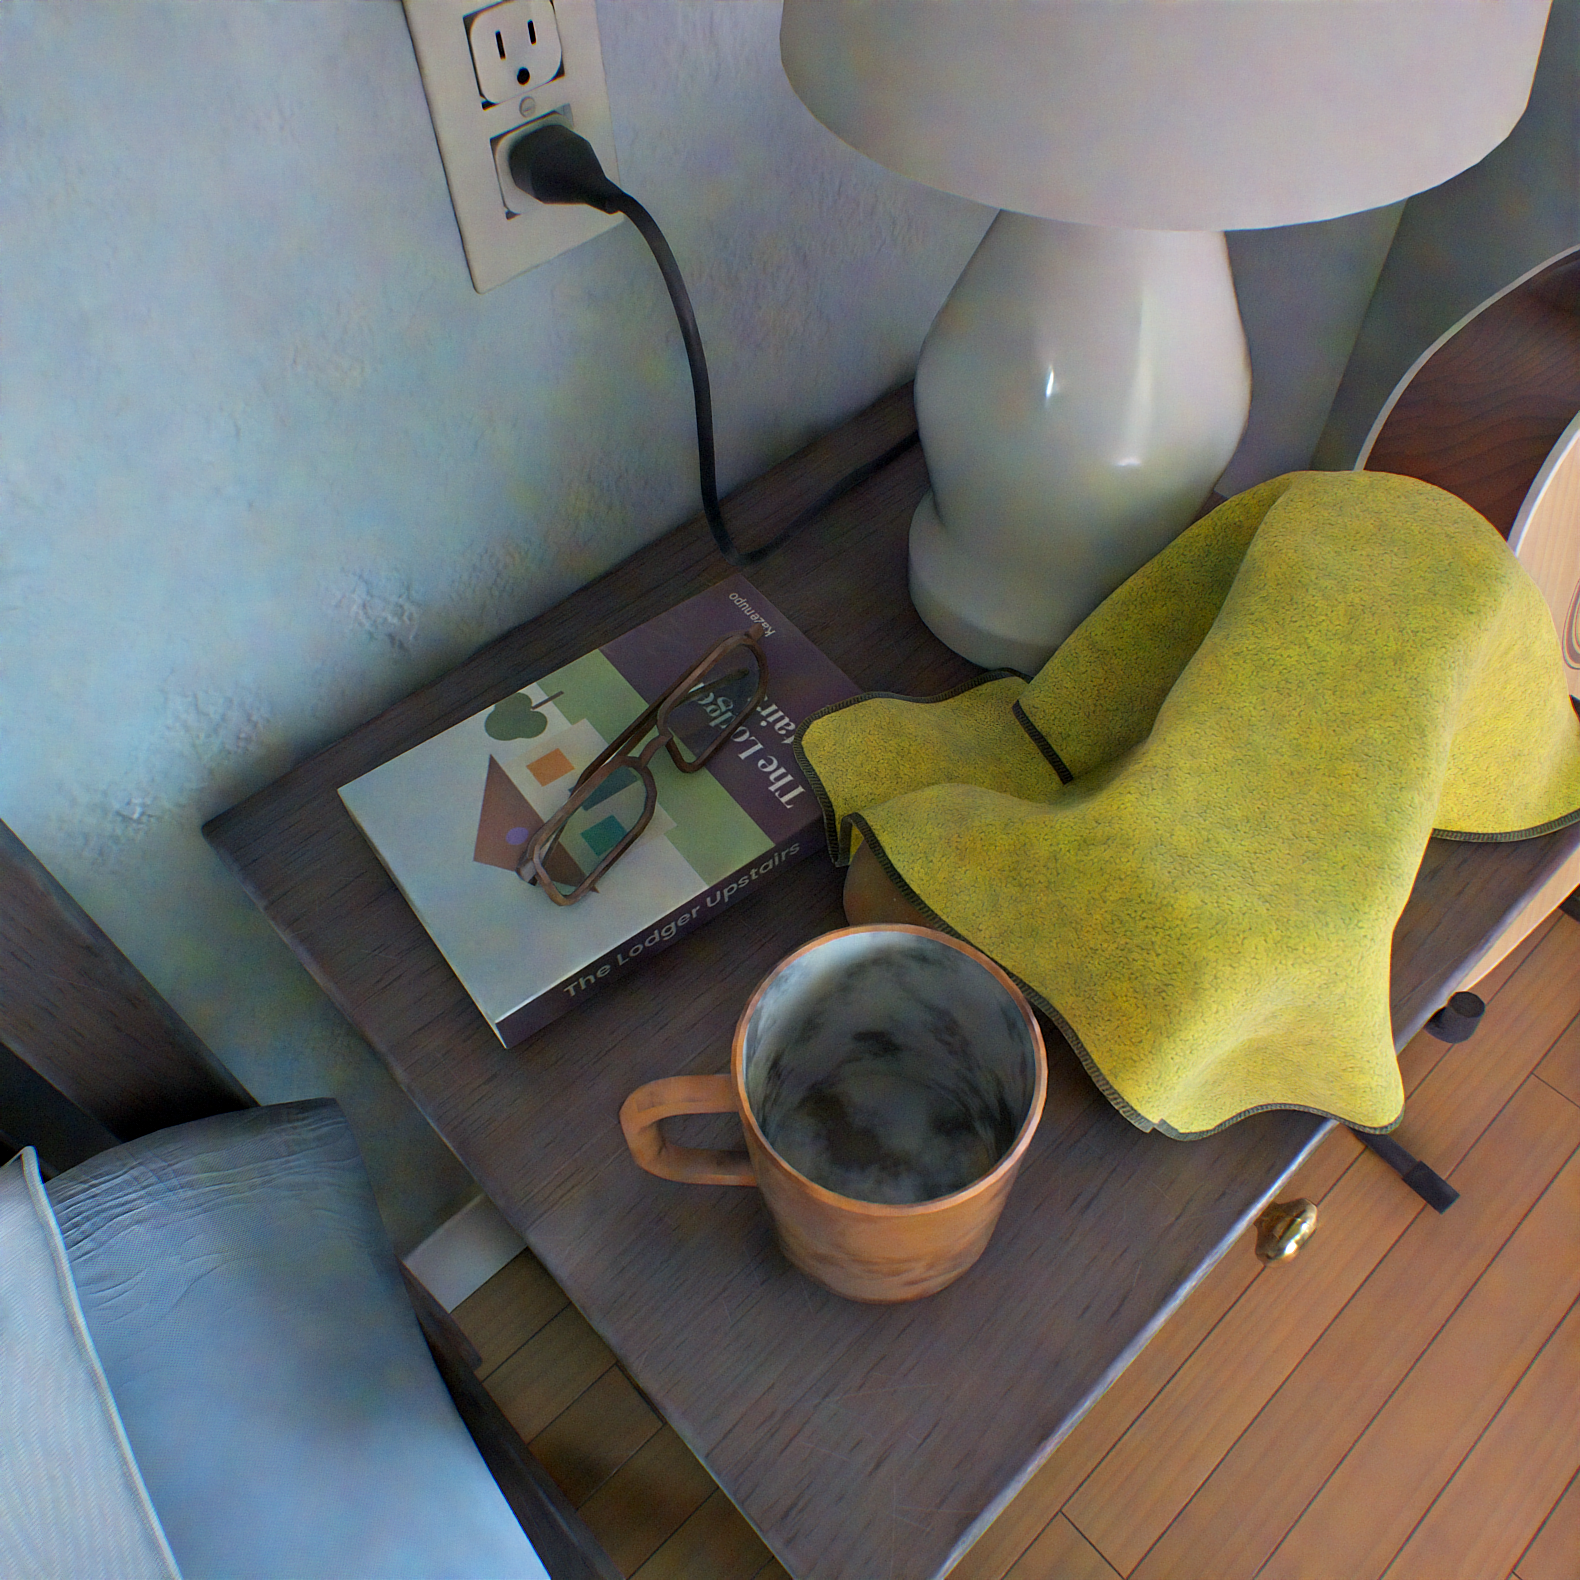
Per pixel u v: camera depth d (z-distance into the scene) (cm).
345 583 52.0
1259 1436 91.7
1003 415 45.1
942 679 55.1
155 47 36.2
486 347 50.0
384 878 50.0
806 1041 40.5
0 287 37.1
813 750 49.9
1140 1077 37.1
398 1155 81.8
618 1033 45.8
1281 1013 37.8
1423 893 48.2
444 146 43.4
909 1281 37.6
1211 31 29.6
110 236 38.3
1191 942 36.5
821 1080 43.3
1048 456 45.0
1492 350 69.8
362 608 53.4
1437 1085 106.7
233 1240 47.4
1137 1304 39.9
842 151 57.0
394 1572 40.7
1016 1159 32.9
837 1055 42.5
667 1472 91.4
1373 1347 94.9
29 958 44.2
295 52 38.9
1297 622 41.7
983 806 42.7
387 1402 46.0
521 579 58.9
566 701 52.1
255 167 40.0
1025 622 52.0
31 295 37.8
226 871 56.9
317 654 53.2
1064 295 42.5
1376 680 40.5
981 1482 37.1
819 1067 42.5
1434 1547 87.4
